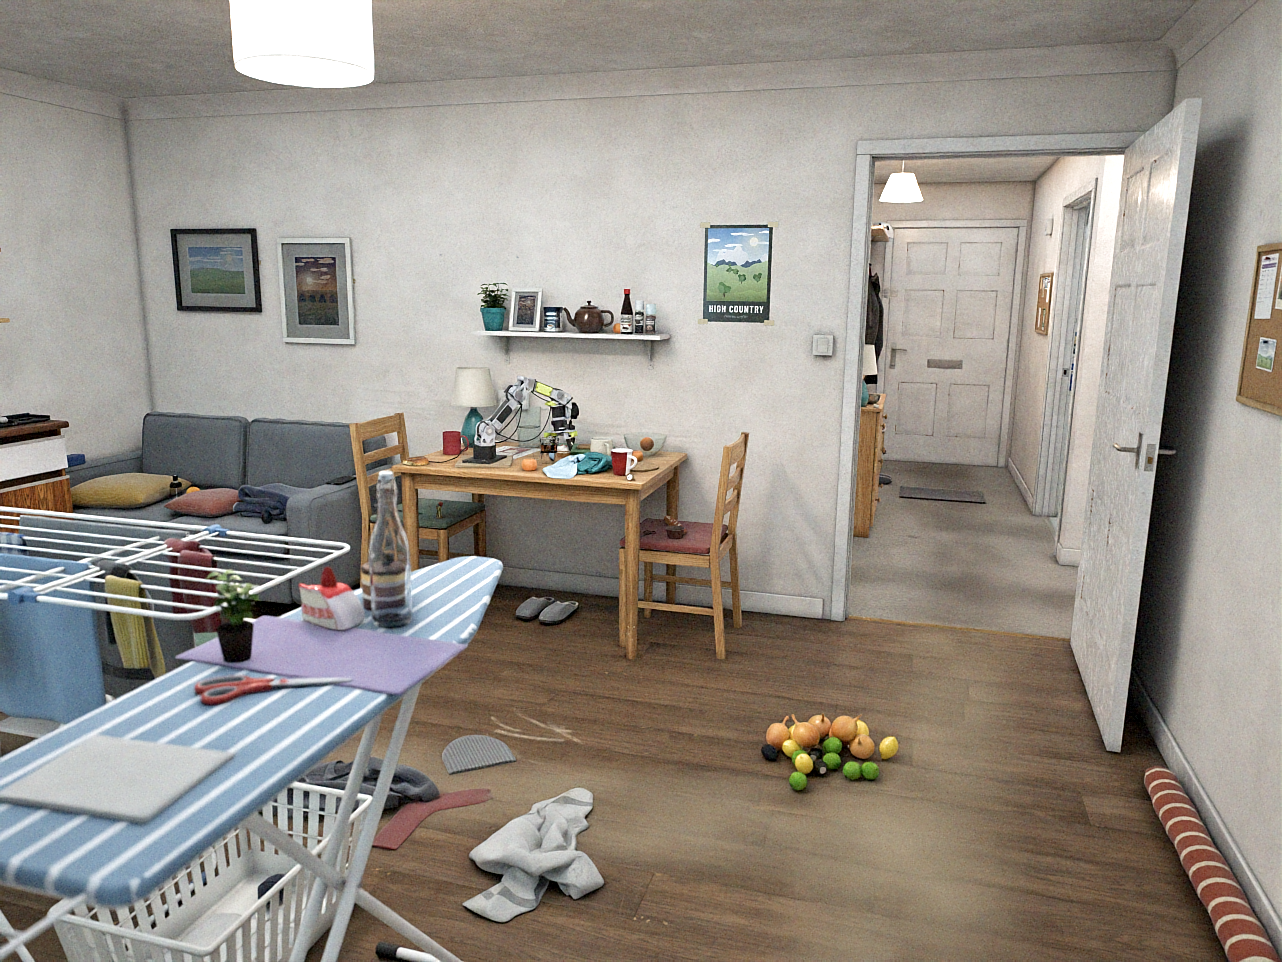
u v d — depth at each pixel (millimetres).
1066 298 5972
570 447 4072
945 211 7769
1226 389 2676
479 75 4077
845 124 3815
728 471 3596
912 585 4738
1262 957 1984
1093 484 3672
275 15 2205
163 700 1280
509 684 3489
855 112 3796
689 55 3687
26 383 4347
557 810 2625
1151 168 3057
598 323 4142
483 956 2064
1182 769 2787
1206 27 3061
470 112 4256
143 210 4858
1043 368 6370
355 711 1254
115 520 2261
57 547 2239
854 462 4110
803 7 3051
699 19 3199
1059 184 6223
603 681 3526
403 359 4594
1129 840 2536
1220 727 2536
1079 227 5884
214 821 992
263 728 1202
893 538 5647
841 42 3469
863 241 3868
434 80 4181
